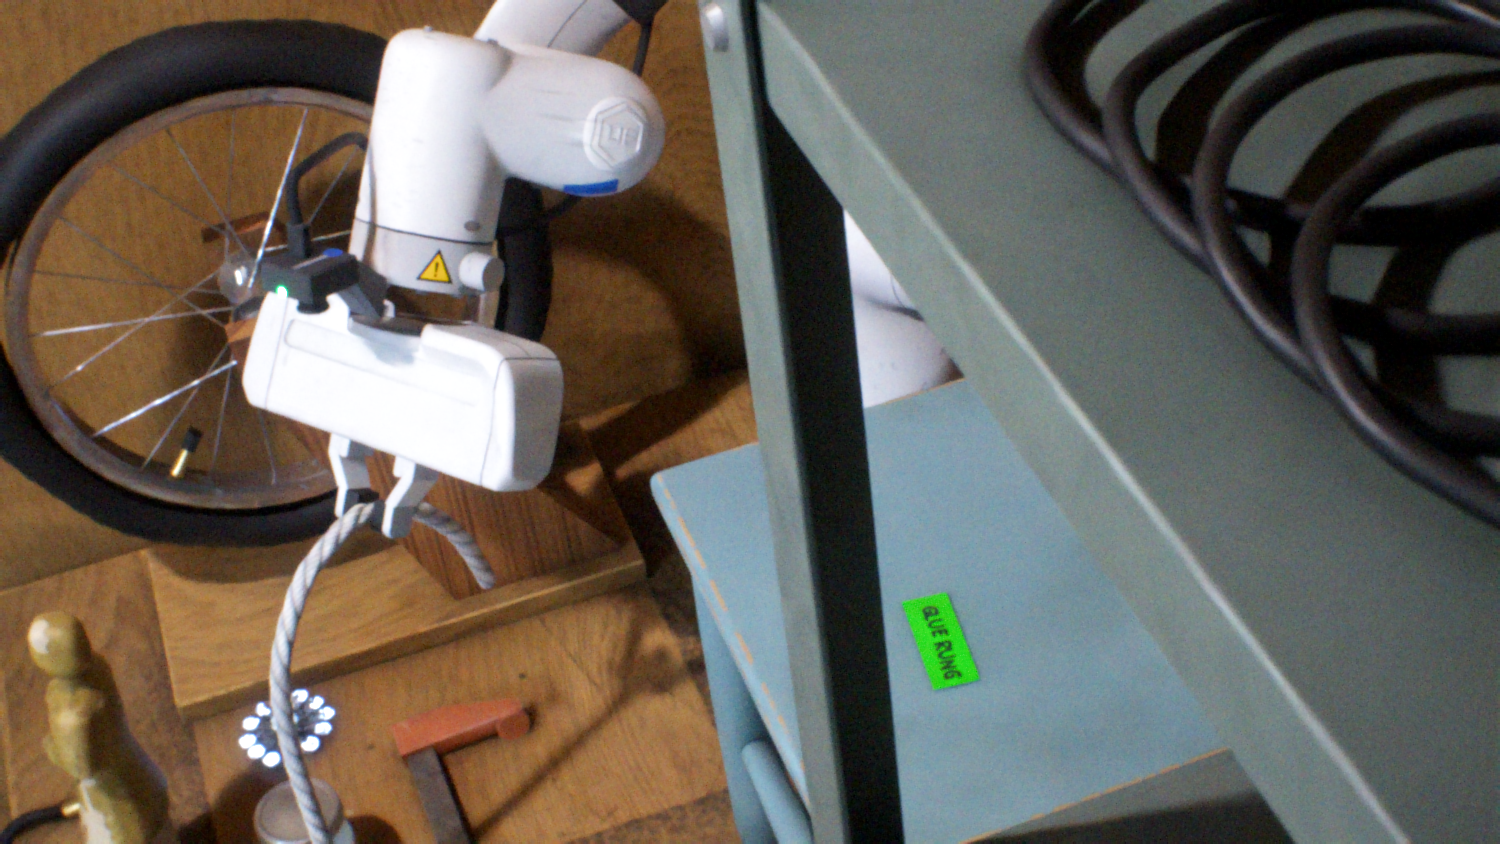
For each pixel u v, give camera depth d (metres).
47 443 1.362
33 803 1.401
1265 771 0.314
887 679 0.656
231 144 1.311
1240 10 0.429
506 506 1.446
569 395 1.669
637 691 1.422
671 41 1.518
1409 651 0.302
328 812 1.280
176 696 1.438
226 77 1.254
